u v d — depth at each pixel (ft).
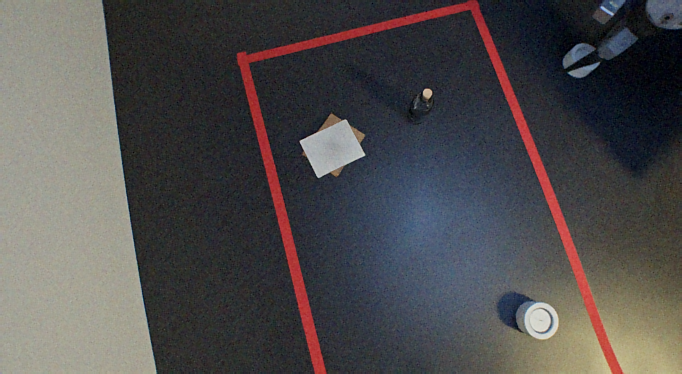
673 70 2.476
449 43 2.504
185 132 2.348
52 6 2.001
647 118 2.398
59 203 1.637
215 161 2.307
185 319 2.098
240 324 2.096
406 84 2.435
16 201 1.422
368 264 2.175
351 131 2.347
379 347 2.075
